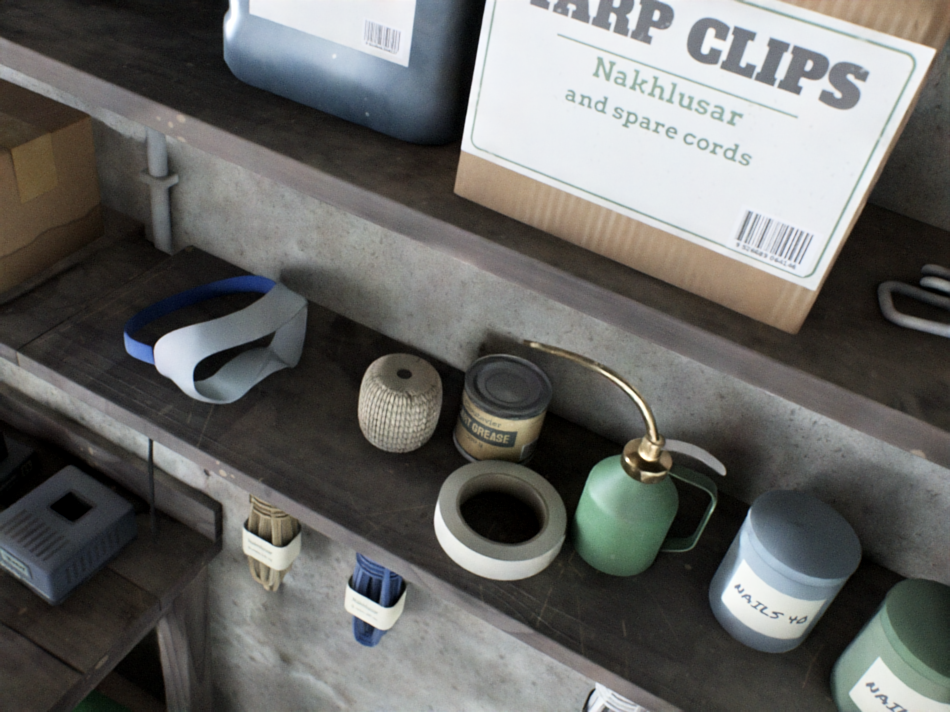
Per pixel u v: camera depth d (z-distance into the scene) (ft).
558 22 1.535
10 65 2.101
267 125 1.946
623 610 2.392
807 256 1.536
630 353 2.703
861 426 1.562
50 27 2.154
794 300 1.599
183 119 1.933
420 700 4.335
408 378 2.623
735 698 2.240
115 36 2.174
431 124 1.920
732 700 2.235
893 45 1.311
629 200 1.643
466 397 2.637
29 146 2.811
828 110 1.399
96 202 3.201
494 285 2.809
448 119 1.926
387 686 4.412
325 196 1.859
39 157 2.866
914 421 1.511
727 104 1.469
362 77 1.908
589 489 2.409
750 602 2.288
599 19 1.499
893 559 2.649
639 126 1.561
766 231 1.548
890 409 1.522
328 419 2.767
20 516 3.956
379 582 3.576
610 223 1.692
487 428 2.614
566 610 2.362
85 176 3.096
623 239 1.698
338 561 4.035
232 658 5.053
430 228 1.775
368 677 4.453
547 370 2.888
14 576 3.967
